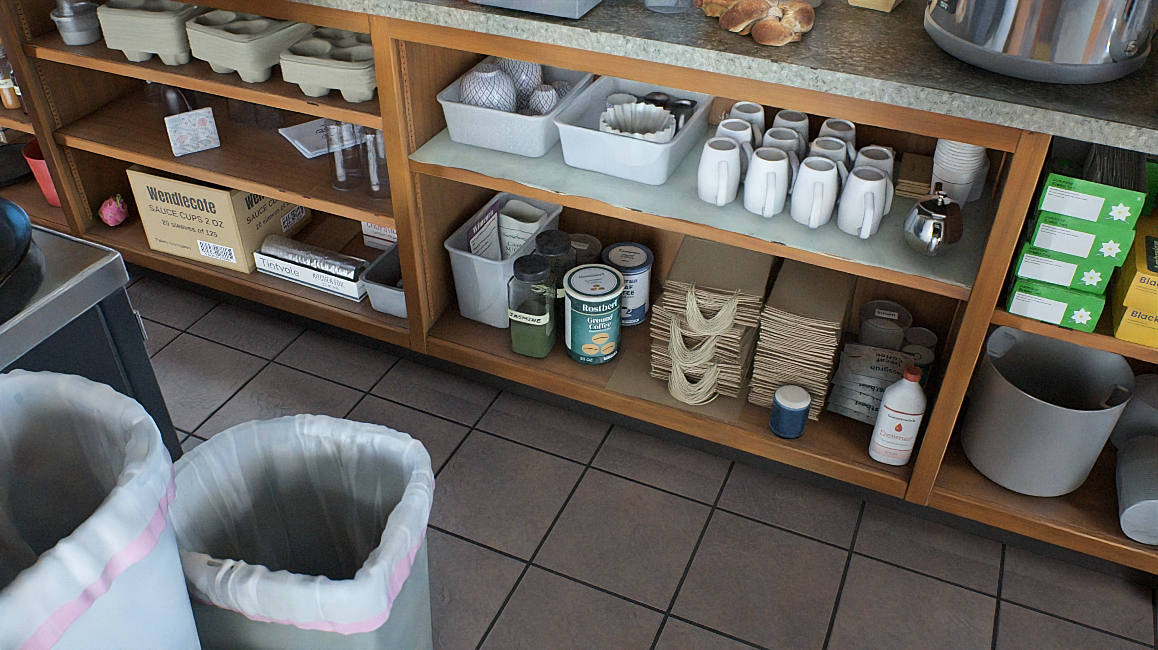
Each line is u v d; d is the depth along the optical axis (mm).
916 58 1505
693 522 2005
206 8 2175
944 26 1457
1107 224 1442
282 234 2564
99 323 1131
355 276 2352
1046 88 1416
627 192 1865
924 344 2121
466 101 1976
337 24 1826
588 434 2220
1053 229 1488
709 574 1895
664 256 2392
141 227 2649
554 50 1661
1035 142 1405
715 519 2012
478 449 2175
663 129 1957
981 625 1797
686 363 2018
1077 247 1487
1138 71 1484
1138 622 1800
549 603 1835
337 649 1232
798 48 1530
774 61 1484
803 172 1730
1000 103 1375
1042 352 1945
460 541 1957
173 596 961
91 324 1120
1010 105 1371
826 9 1692
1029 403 1726
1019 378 1994
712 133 2085
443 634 1775
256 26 2080
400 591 1285
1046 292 1556
